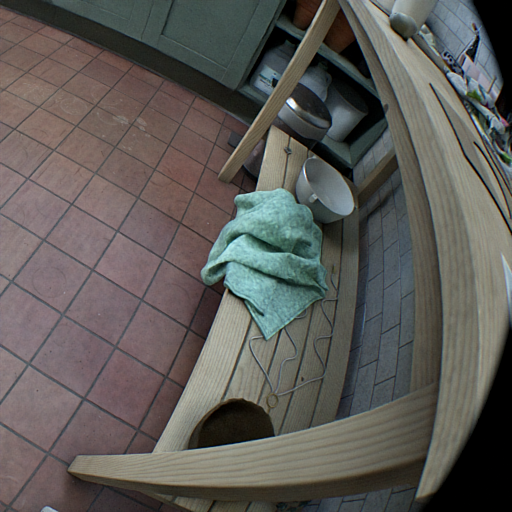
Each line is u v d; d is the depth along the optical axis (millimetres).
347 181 990
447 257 111
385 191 942
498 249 98
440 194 132
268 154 989
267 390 608
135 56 1659
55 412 843
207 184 1301
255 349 657
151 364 927
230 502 485
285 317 692
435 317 131
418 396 108
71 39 1743
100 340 954
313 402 591
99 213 1177
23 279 1030
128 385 892
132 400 871
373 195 1022
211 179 1318
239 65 1329
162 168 1316
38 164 1261
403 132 247
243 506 478
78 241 1114
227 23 1247
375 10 355
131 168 1298
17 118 1375
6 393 860
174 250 1129
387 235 844
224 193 1287
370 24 311
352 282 768
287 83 930
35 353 923
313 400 594
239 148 1184
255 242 799
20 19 1806
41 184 1216
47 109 1420
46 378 888
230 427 558
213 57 1384
